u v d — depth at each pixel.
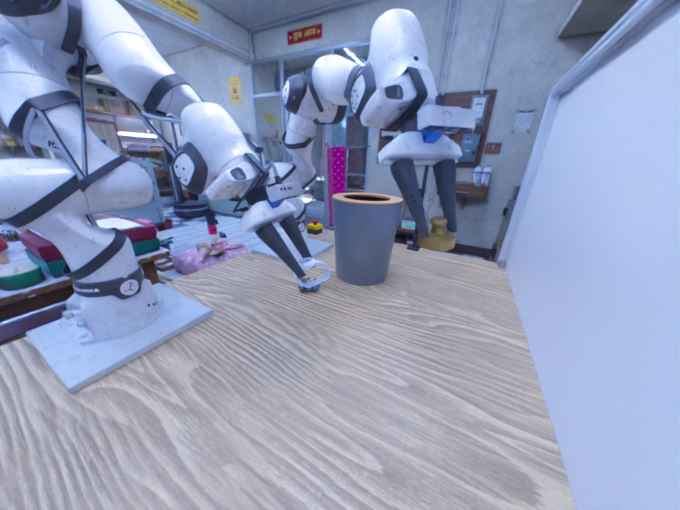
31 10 0.381
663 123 0.315
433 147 0.375
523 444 0.378
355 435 0.382
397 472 0.338
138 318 0.563
